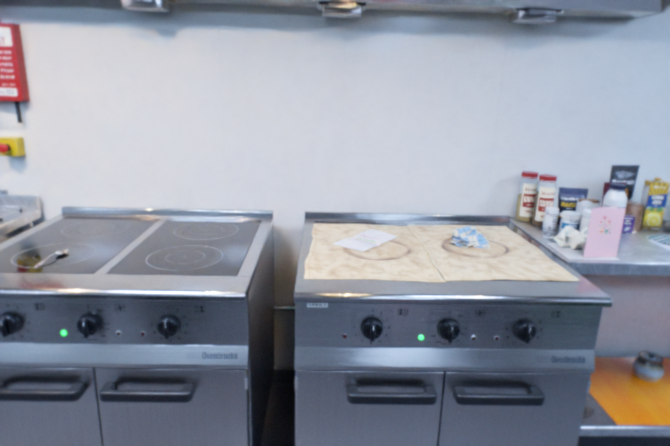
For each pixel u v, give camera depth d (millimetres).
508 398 1430
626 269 1688
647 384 2185
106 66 2034
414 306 1416
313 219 2107
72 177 2157
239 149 2140
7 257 1567
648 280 2357
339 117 2113
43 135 2104
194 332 1422
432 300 1372
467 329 1441
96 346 1425
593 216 1677
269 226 1986
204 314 1408
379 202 2220
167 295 1350
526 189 2124
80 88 2056
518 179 2207
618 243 1721
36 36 1996
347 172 2179
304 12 1996
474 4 1845
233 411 1481
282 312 2358
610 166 2200
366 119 2118
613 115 2139
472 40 2040
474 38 2038
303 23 2007
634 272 1692
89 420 1477
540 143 2165
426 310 1421
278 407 2293
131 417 1478
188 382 1450
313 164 2166
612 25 2037
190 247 1710
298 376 1453
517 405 1438
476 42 2043
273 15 1996
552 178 2033
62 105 2073
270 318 2104
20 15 1974
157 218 2055
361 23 2012
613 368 2303
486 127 2140
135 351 1427
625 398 2080
